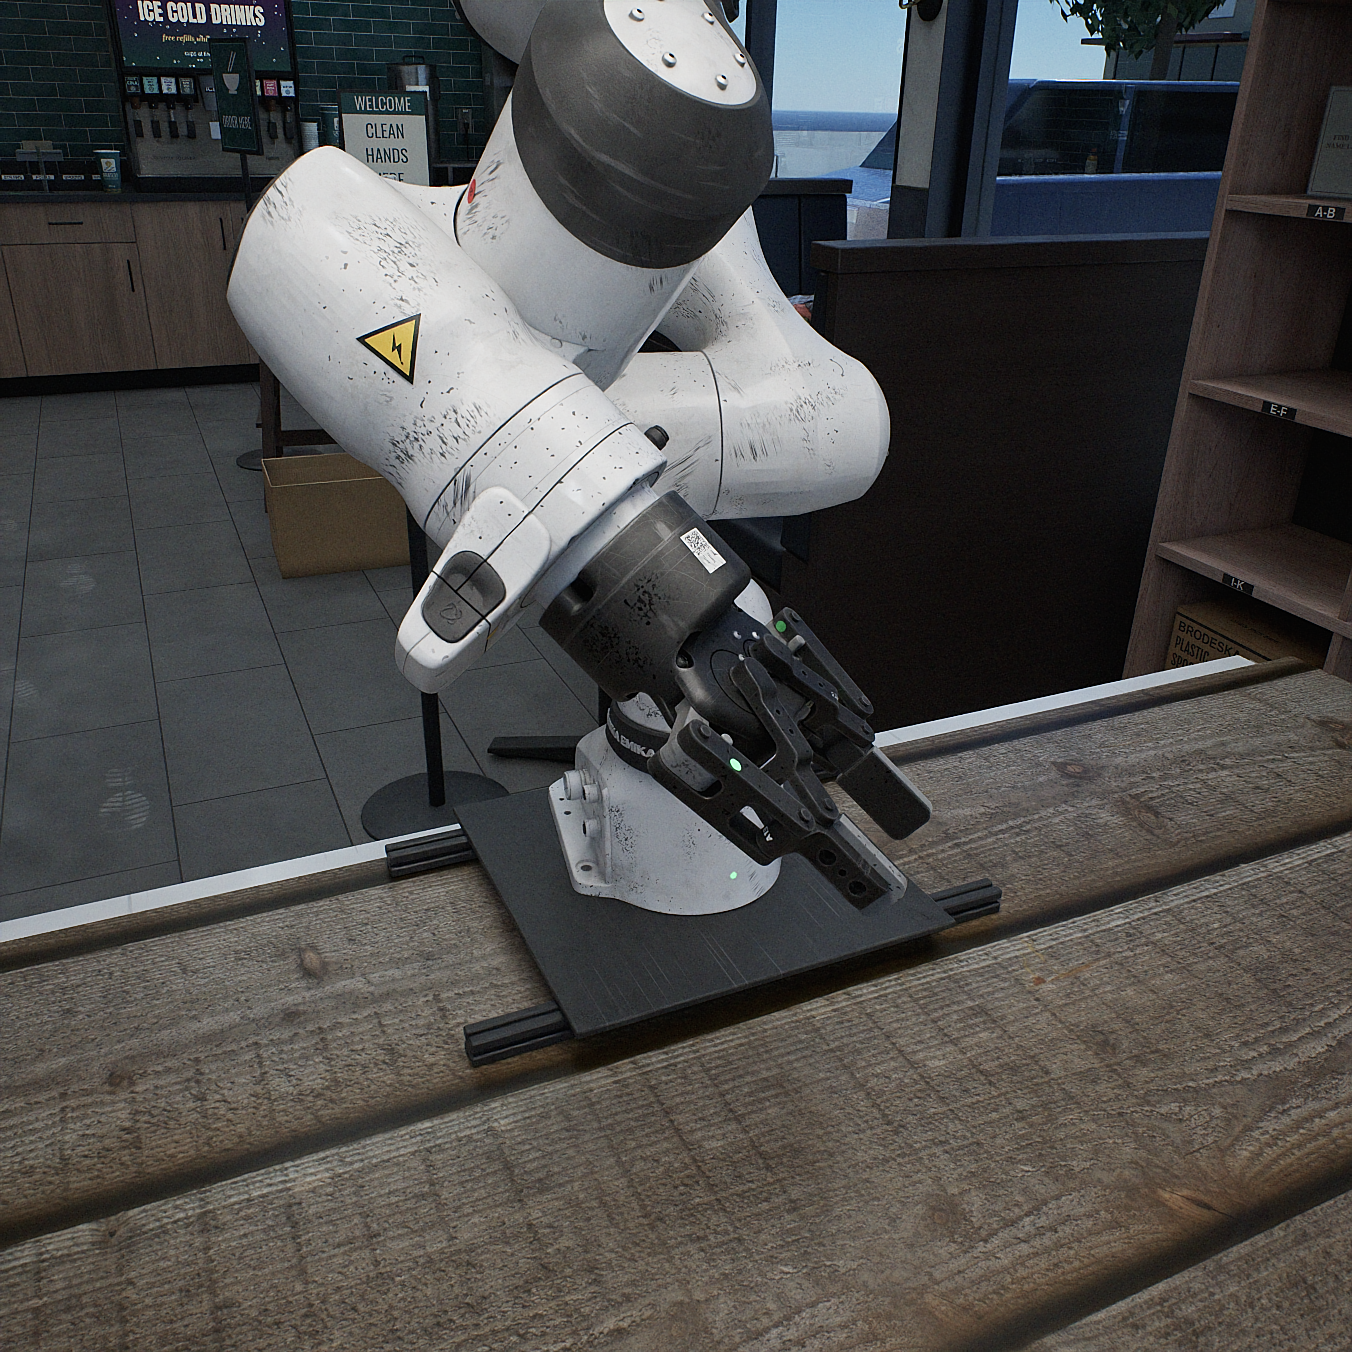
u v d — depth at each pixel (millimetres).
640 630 441
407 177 1965
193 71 5307
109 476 4440
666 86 413
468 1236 658
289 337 439
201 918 904
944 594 2551
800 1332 611
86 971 847
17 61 5596
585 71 414
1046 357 2410
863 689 2564
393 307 429
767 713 449
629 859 878
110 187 5320
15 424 5083
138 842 2299
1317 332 2471
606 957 832
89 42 5679
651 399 735
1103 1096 762
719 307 773
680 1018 817
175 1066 767
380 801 2431
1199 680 1322
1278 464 2581
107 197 5280
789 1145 720
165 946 873
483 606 429
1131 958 886
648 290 475
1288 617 2541
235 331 5729
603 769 894
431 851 960
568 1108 743
